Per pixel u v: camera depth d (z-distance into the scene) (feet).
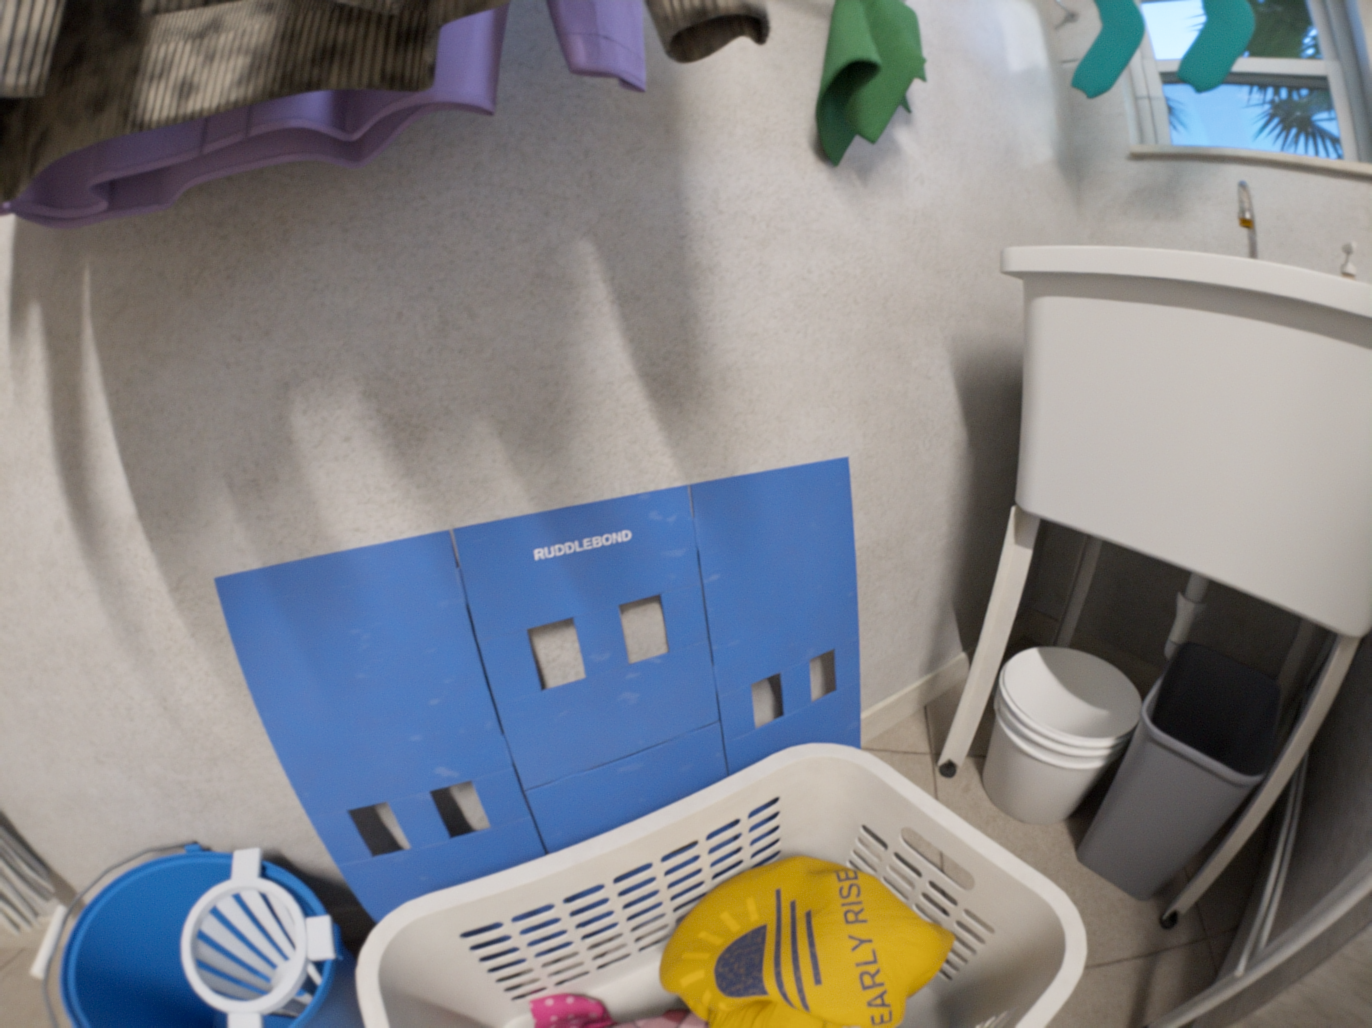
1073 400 1.666
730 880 1.677
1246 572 1.160
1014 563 2.190
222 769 1.126
